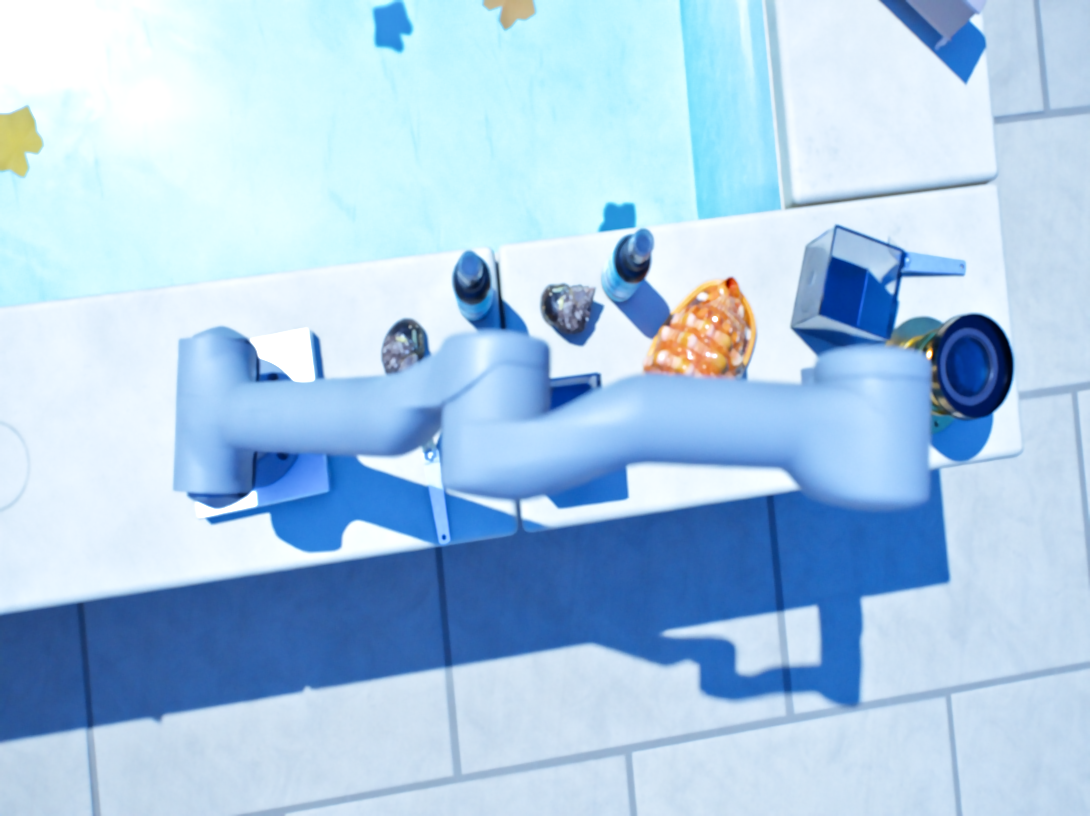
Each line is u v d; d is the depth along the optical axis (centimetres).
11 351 78.1
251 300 80.1
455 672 132.4
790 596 137.3
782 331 84.5
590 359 82.7
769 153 91.2
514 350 42.8
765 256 84.5
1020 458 141.2
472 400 42.8
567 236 83.6
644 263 71.3
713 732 135.8
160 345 79.2
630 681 134.8
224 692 129.1
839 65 85.7
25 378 78.1
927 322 85.5
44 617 127.0
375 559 131.5
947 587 139.7
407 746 131.5
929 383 43.0
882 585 138.7
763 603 136.9
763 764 136.3
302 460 78.4
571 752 133.7
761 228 84.6
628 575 135.1
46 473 78.1
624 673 134.7
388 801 130.9
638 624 135.1
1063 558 141.5
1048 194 142.7
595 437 39.9
